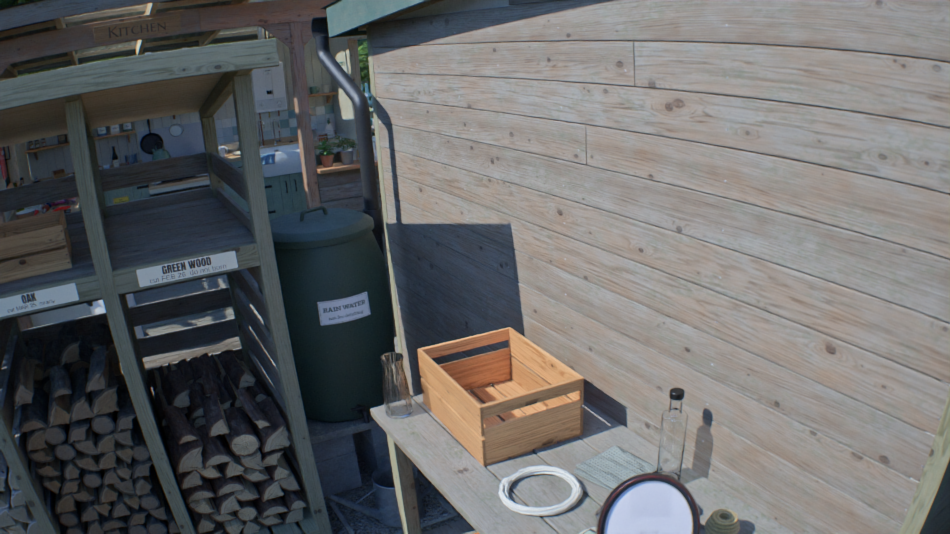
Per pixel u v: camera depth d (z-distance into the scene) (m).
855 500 1.257
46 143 6.028
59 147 6.109
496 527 1.534
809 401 1.340
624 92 1.633
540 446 1.837
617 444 1.835
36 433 1.975
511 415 2.000
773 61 1.233
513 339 2.140
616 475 1.682
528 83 1.974
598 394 2.027
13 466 1.844
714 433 1.618
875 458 1.202
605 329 1.926
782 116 1.252
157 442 2.080
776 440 1.439
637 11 1.517
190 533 2.222
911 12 0.939
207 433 2.397
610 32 1.617
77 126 1.711
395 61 2.738
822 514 1.343
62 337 2.287
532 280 2.211
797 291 1.318
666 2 1.431
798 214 1.276
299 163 6.789
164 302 2.808
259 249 2.079
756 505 1.526
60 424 2.049
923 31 0.931
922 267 1.051
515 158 2.130
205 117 2.649
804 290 1.301
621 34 1.586
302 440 2.338
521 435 1.793
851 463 1.258
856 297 1.192
